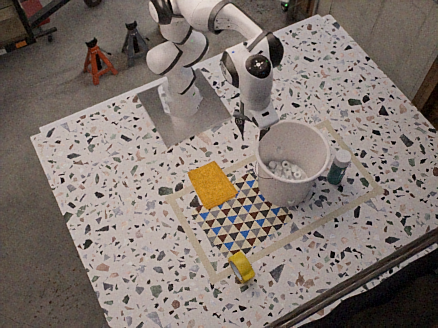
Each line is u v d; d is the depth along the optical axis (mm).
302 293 1781
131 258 1845
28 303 2499
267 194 1911
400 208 1952
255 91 1271
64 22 3492
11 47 2851
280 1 3606
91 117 2169
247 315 1741
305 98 2226
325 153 1796
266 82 1253
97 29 3459
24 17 2721
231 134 2126
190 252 1858
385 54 2795
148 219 1925
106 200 1966
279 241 1881
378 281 1804
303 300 1769
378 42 2805
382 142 2108
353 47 2382
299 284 1798
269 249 1865
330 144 2102
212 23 1402
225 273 1817
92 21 3498
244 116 1414
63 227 2707
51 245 2655
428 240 1228
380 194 1983
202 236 1890
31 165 2904
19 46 2865
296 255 1853
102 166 2044
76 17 3518
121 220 1923
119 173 2028
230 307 1755
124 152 2079
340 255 1854
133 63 3303
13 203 2780
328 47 2382
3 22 2687
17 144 2977
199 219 1923
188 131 2115
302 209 1949
